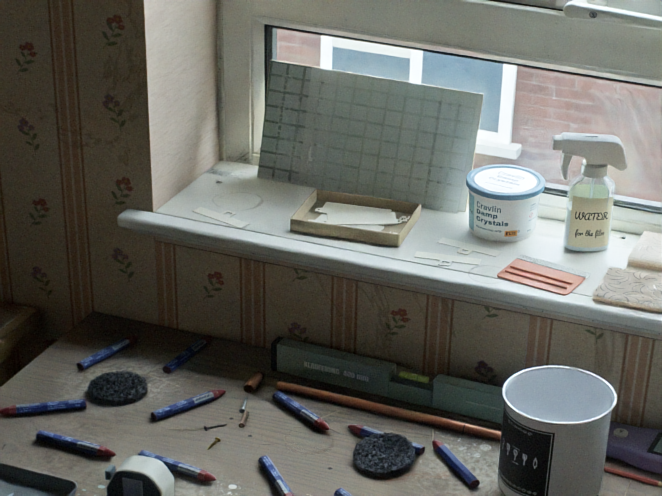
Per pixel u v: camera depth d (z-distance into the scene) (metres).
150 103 2.189
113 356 2.277
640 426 2.193
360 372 2.212
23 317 2.360
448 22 2.212
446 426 2.148
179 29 2.217
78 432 2.104
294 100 2.346
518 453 1.960
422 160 2.309
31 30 2.184
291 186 2.367
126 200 2.276
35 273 2.397
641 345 2.128
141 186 2.256
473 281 2.135
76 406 2.143
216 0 2.302
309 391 2.200
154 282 2.334
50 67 2.204
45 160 2.286
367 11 2.242
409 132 2.306
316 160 2.364
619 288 2.117
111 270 2.348
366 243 2.217
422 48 2.258
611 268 2.166
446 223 2.284
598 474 1.993
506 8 2.175
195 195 2.324
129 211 2.268
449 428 2.149
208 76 2.335
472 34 2.210
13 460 2.041
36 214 2.340
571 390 2.037
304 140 2.355
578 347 2.161
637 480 2.070
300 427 2.142
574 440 1.931
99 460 2.051
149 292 2.346
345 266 2.175
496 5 2.178
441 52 2.252
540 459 1.947
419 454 2.093
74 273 2.373
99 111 2.215
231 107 2.390
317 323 2.278
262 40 2.330
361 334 2.263
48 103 2.235
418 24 2.228
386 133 2.316
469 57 2.243
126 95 2.188
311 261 2.188
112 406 2.163
